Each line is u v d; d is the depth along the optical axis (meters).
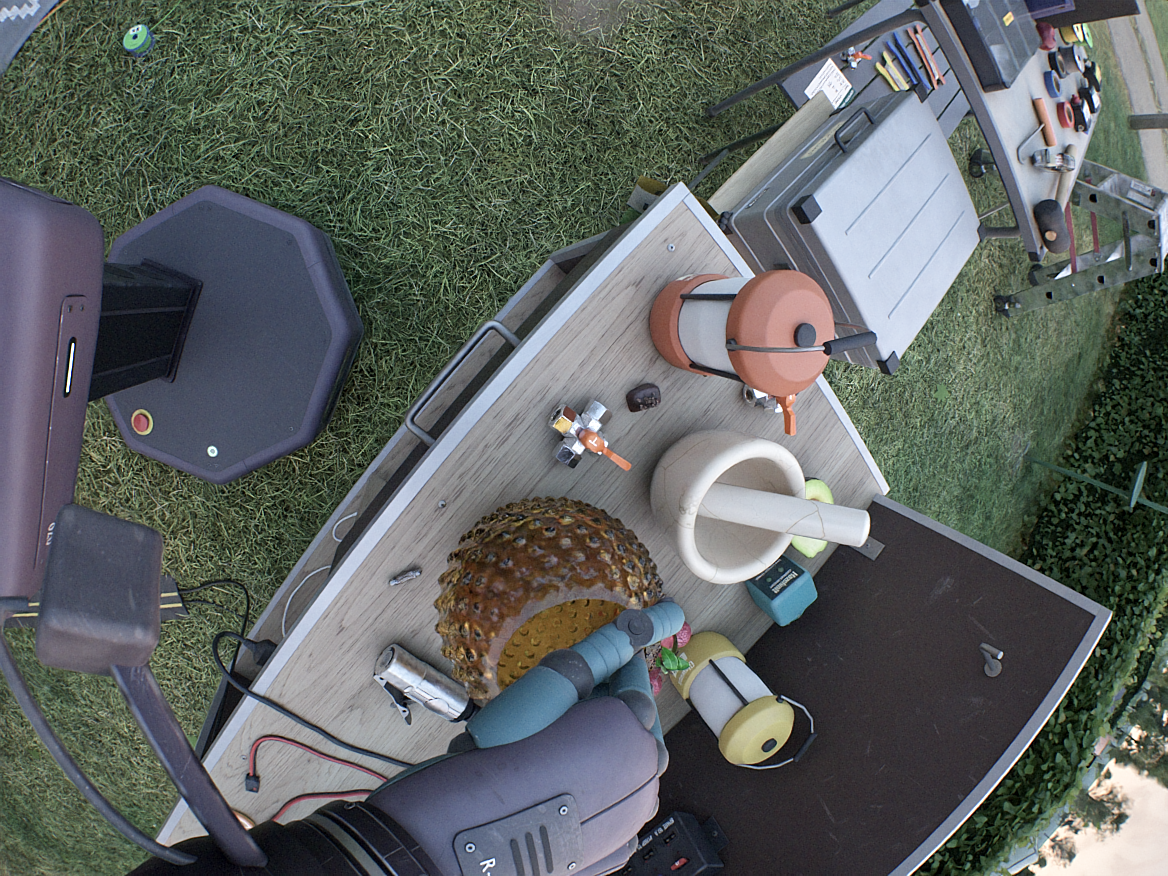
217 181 0.781
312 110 0.803
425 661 0.445
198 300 0.656
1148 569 1.462
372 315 0.987
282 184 0.839
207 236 0.631
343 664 0.417
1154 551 1.427
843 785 0.393
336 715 0.430
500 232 1.023
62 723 0.912
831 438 0.532
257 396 0.738
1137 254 0.972
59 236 0.156
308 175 0.848
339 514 0.800
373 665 0.428
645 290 0.410
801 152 0.676
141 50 0.595
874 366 0.682
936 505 1.847
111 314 0.429
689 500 0.362
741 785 0.471
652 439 0.454
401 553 0.406
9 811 0.840
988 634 0.379
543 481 0.431
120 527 0.067
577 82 0.968
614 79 0.990
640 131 1.050
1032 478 2.218
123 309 0.455
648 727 0.158
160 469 0.905
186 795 0.064
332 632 0.405
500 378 0.391
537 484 0.430
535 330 0.395
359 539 0.397
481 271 1.041
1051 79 0.530
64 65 0.507
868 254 0.585
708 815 0.470
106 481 0.855
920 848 0.297
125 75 0.596
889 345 0.642
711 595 0.538
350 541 0.491
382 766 0.466
